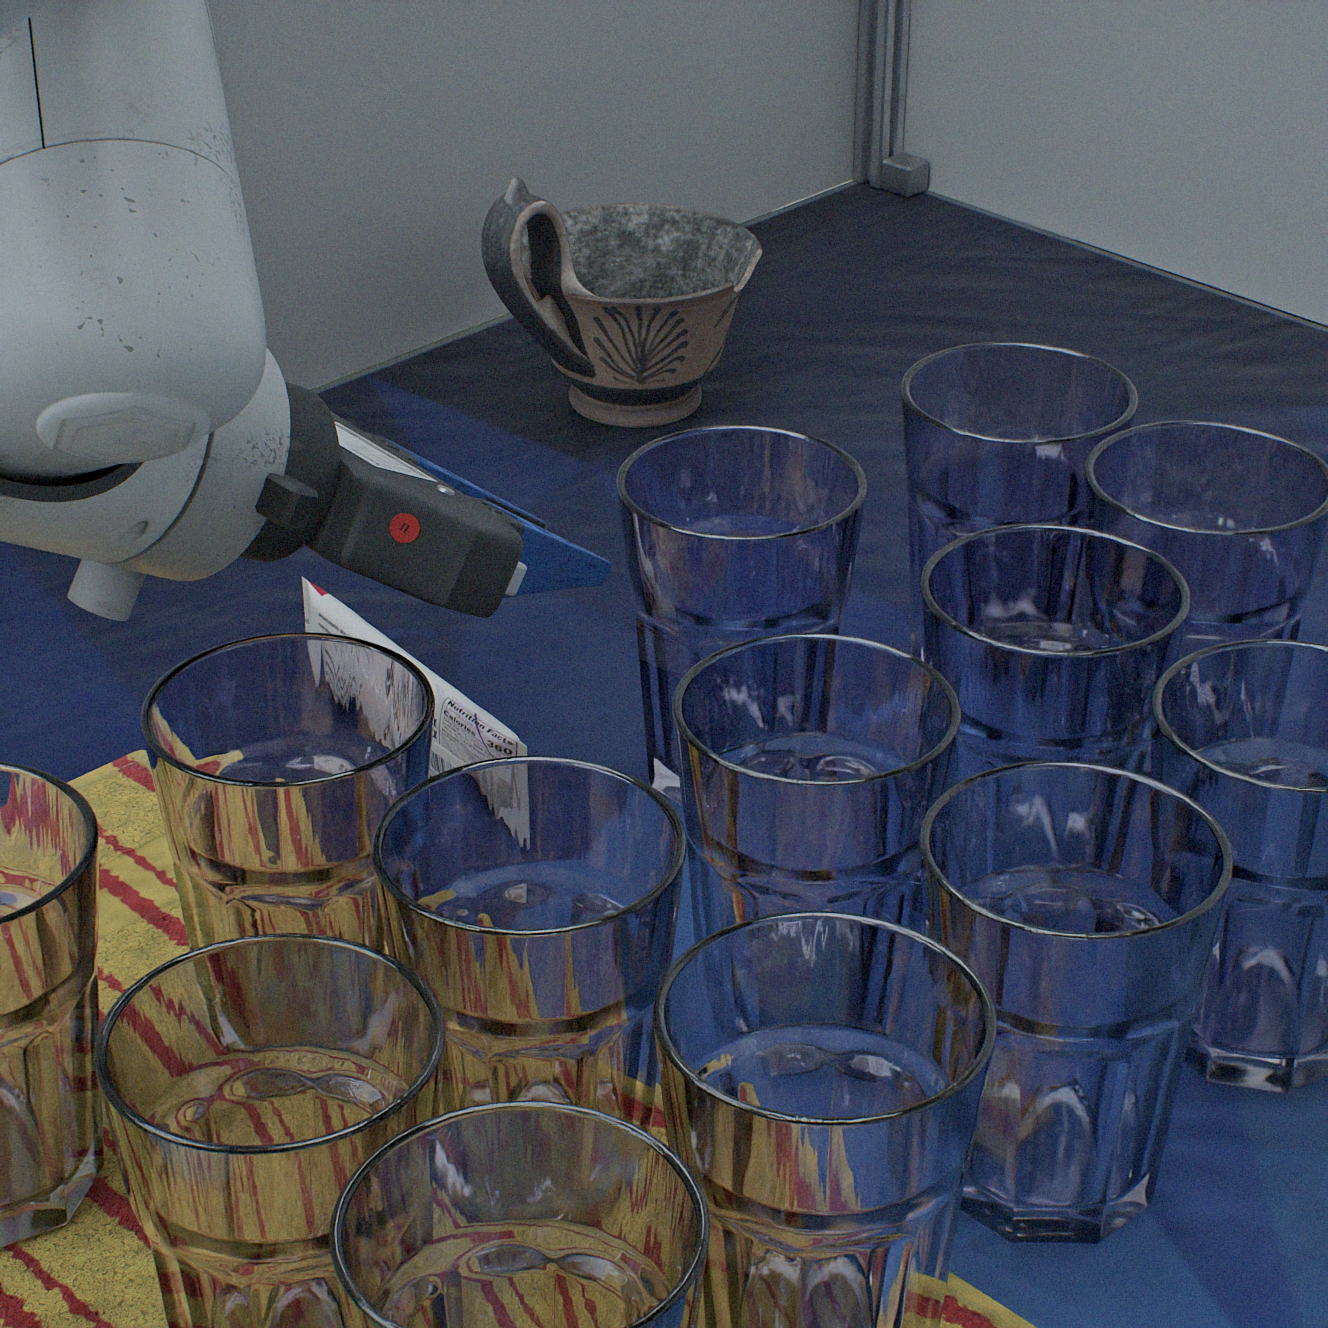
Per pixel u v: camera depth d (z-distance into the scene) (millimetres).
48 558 1171
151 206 661
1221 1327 790
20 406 665
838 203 1519
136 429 668
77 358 650
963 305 1402
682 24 1403
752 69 1454
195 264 661
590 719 1065
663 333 1238
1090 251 1463
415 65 1285
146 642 1112
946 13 1481
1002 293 1415
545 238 1217
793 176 1510
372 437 873
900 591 1151
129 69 675
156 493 758
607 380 1258
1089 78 1430
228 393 671
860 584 1156
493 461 1251
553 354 1253
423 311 1347
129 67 676
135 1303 790
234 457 771
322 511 814
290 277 1278
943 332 1374
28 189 659
